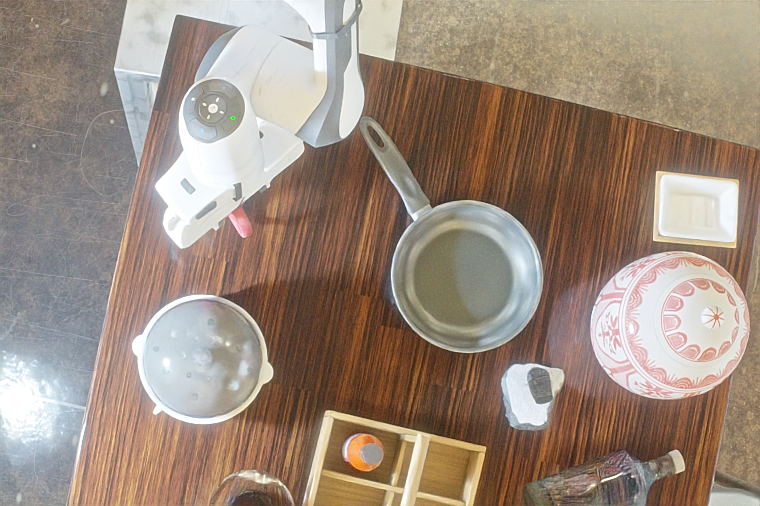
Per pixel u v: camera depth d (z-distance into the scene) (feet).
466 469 6.229
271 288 6.236
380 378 6.252
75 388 8.998
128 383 6.113
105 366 6.108
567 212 6.440
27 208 9.083
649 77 9.708
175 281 6.187
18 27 9.201
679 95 9.722
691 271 5.724
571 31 9.673
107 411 6.088
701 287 5.549
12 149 9.111
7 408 8.927
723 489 7.344
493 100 6.453
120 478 6.063
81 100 9.203
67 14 9.252
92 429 6.071
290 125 5.234
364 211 6.324
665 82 9.719
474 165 6.409
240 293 6.216
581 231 6.438
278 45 5.219
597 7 9.717
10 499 8.865
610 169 6.488
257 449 6.152
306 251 6.273
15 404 8.937
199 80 5.068
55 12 9.243
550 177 6.447
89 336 9.045
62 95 9.190
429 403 6.267
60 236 9.091
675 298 5.562
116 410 6.094
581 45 9.671
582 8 9.702
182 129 5.065
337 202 6.313
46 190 9.111
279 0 6.584
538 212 6.422
